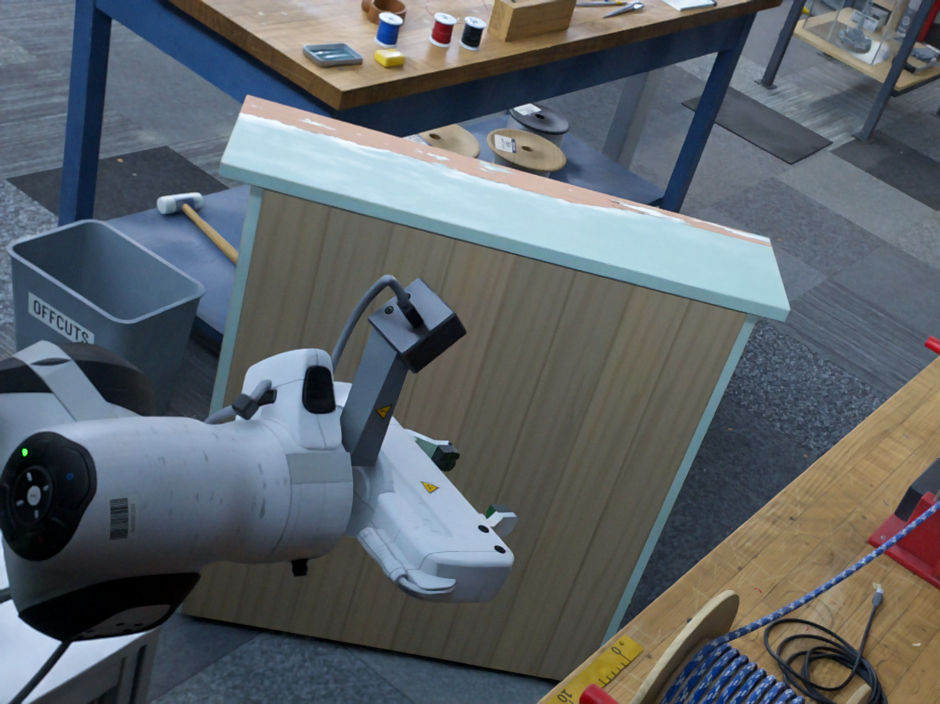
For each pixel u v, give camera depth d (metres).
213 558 0.791
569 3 2.982
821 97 5.965
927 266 4.867
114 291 2.843
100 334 2.599
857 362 4.128
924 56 5.963
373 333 0.826
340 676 2.514
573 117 4.938
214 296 2.995
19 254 2.669
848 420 3.835
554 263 2.084
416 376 2.195
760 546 1.707
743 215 4.726
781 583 1.661
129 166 3.701
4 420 0.815
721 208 4.715
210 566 2.414
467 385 2.211
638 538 2.428
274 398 0.839
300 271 2.070
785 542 1.731
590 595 2.505
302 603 2.479
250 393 0.861
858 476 1.910
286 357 0.847
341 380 2.193
